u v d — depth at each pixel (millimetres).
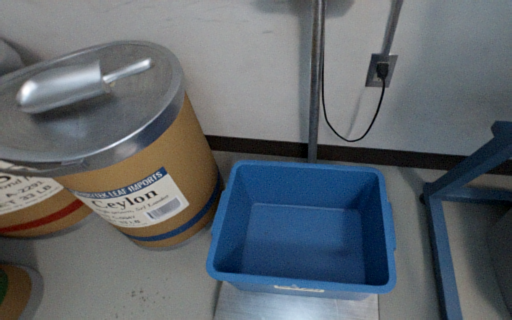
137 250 967
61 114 616
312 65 733
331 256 861
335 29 738
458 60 762
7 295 826
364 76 840
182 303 864
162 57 727
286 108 980
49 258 958
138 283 900
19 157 537
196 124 807
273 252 871
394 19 680
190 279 908
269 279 623
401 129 995
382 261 680
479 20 671
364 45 763
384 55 759
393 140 1044
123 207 715
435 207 961
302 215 942
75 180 610
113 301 868
